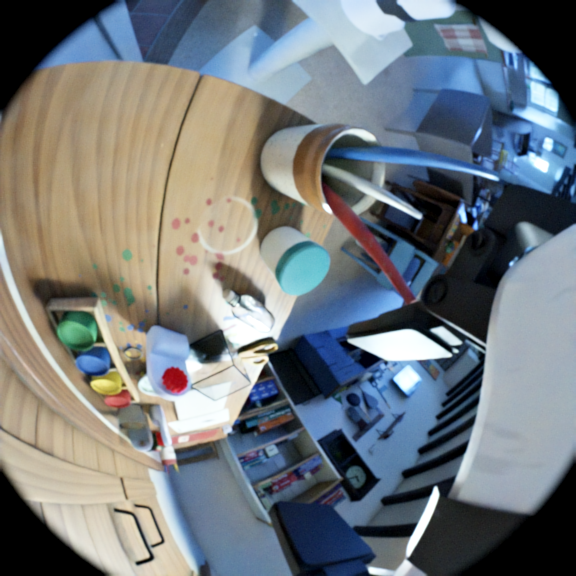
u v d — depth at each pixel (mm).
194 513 658
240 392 500
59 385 119
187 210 172
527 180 1874
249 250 240
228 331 315
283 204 222
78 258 127
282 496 967
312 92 736
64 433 100
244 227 217
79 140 69
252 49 446
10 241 57
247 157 166
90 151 82
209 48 376
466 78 759
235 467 960
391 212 1748
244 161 167
